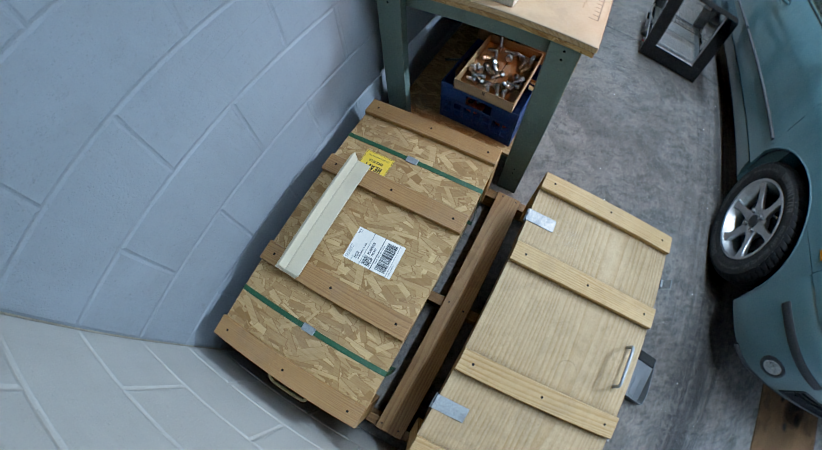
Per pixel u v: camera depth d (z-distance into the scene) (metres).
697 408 1.102
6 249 0.309
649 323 0.851
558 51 0.791
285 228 0.987
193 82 0.559
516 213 1.384
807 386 0.706
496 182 1.525
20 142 0.291
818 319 0.657
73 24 0.295
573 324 0.876
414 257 0.954
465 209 1.012
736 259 1.134
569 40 0.718
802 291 0.739
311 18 0.770
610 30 2.032
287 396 1.017
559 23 0.727
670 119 1.713
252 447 0.570
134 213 0.552
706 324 1.248
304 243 0.936
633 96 1.771
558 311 0.892
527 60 1.247
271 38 0.689
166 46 0.464
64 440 0.243
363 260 0.949
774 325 0.833
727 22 1.376
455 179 1.050
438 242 0.971
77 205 0.421
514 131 1.301
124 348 0.569
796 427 0.990
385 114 1.129
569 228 0.988
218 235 0.834
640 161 1.586
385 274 0.933
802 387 0.730
